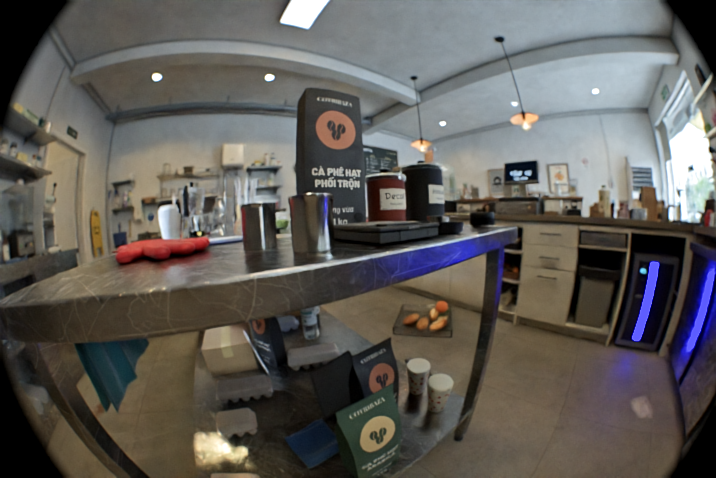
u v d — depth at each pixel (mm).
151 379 768
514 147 3523
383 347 584
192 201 747
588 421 404
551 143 2872
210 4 721
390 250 244
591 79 1305
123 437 272
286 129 3276
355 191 463
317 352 913
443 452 573
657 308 481
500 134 3705
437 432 508
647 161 1321
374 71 2271
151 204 2133
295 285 179
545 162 3062
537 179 1420
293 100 2841
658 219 613
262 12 1040
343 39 1624
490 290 535
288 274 175
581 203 1365
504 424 629
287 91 2548
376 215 534
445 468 492
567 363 849
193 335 1432
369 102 3154
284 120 3231
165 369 914
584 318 1011
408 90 2651
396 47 1779
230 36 1209
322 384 759
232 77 1894
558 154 2809
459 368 1116
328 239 259
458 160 4674
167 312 115
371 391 513
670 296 391
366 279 222
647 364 409
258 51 1466
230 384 640
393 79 2466
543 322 1300
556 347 1038
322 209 250
